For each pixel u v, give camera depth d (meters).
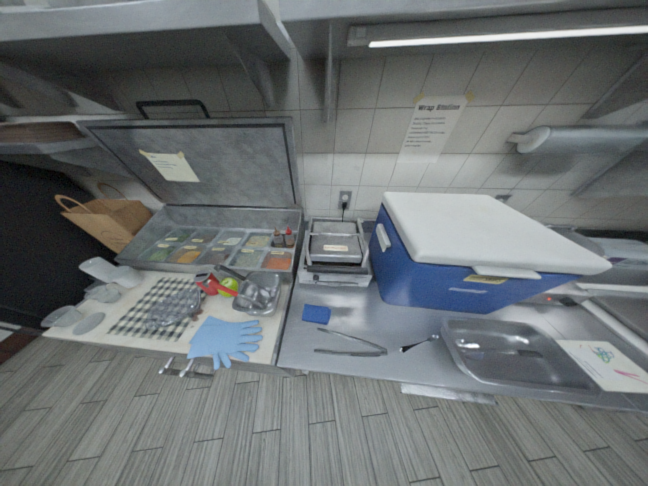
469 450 0.860
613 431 0.902
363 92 0.535
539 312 0.566
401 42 0.313
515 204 0.761
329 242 0.616
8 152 0.563
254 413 0.979
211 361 0.642
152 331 0.536
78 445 0.894
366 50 0.423
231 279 0.617
